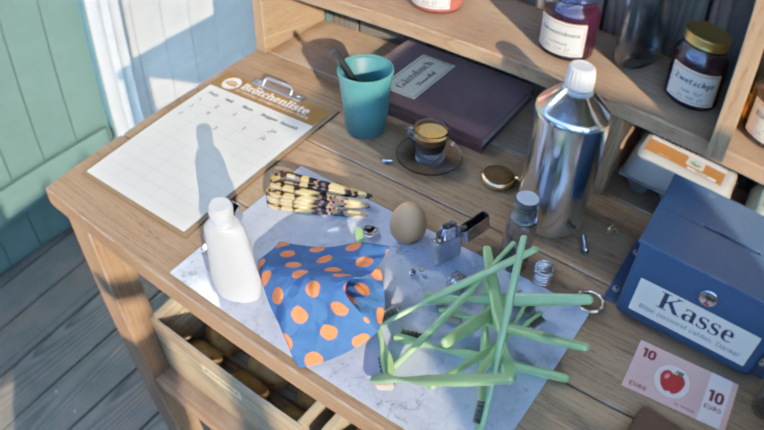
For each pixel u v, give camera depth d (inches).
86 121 74.68
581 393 25.24
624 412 24.58
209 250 26.33
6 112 64.86
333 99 39.30
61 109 70.88
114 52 74.44
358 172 34.53
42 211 75.45
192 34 90.39
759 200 29.54
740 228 25.59
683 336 26.43
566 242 31.18
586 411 24.63
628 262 30.13
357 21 46.16
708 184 30.29
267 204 32.45
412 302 28.47
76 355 66.90
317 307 25.69
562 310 28.20
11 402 61.83
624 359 26.36
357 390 25.30
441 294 26.62
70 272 75.64
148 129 36.90
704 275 24.00
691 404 24.62
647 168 31.98
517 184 34.09
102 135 76.89
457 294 28.67
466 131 35.68
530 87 39.07
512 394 25.21
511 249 27.07
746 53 22.80
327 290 25.20
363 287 26.73
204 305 28.14
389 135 36.82
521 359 26.39
